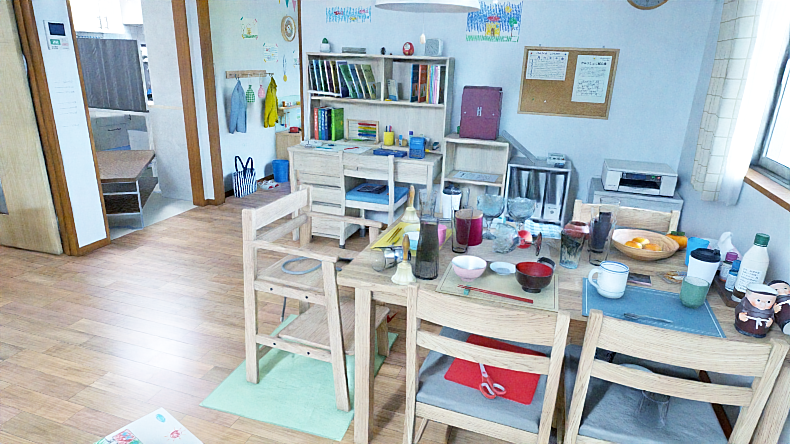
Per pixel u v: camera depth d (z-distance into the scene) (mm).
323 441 1873
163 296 2919
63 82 3161
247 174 4982
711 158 2187
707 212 2594
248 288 2017
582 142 3470
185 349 2413
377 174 3341
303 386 2169
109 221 4130
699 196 2768
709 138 2316
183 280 3130
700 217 2699
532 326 1237
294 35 5680
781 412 1338
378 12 3642
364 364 1737
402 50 3541
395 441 1886
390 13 3617
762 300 1297
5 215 3438
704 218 2629
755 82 1974
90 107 5281
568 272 1698
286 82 5714
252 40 4994
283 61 5579
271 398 2086
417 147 3371
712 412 1450
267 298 2942
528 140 3582
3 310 2702
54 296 2872
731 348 1139
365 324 1684
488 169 3714
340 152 3369
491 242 1936
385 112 3833
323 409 2033
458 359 1655
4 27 2942
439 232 1849
